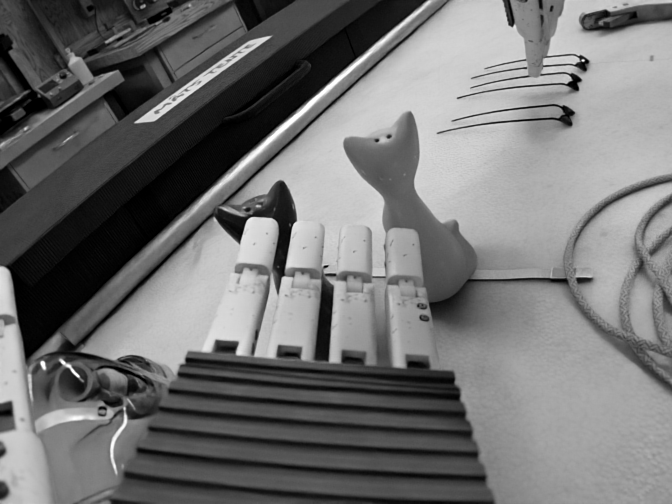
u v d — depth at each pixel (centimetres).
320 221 41.2
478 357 25.7
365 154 23.6
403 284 18.9
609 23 47.6
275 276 26.7
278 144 53.9
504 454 21.2
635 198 29.7
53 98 166.4
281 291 17.9
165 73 183.5
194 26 186.9
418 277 19.0
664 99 36.2
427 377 12.8
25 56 200.1
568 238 29.4
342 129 53.3
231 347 16.6
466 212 35.0
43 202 48.6
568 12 56.4
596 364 22.7
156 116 55.7
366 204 40.5
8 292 16.0
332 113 57.8
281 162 52.7
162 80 183.1
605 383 21.8
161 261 45.6
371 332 16.2
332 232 39.3
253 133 58.1
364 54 63.6
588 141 35.8
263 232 20.3
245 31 205.8
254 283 18.1
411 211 26.1
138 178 47.3
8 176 163.5
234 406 11.2
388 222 27.2
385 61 65.0
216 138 54.3
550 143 37.5
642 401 20.4
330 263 36.4
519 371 24.1
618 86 40.0
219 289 39.3
